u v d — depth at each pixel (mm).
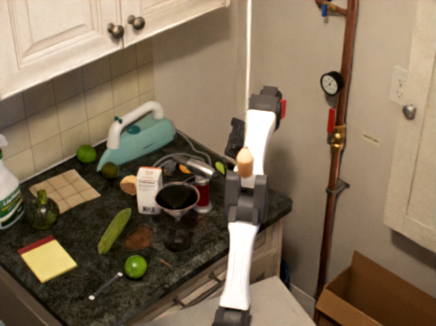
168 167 2273
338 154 2461
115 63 2318
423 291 2466
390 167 2408
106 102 2363
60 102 2232
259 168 1713
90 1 1727
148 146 2355
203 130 2776
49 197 2199
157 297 1934
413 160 2095
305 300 3025
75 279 1947
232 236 1744
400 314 2578
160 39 2421
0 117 2102
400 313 2576
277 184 2863
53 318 1947
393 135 2343
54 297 1897
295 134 2671
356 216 2619
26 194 2218
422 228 2177
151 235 2081
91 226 2109
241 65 2725
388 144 2373
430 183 2096
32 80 1698
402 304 2550
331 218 2621
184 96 2622
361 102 2382
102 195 2216
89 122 2349
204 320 1937
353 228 2657
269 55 2597
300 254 2941
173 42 2469
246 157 945
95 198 2205
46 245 2035
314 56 2446
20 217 2137
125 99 2416
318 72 2463
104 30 1779
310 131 2609
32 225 2062
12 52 1625
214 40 2604
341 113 2367
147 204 2130
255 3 2539
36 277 1951
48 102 2200
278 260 2365
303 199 2789
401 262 2552
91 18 1751
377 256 2627
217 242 2060
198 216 2144
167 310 2066
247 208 1729
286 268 2925
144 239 2064
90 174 2295
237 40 2684
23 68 1662
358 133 2448
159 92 2525
